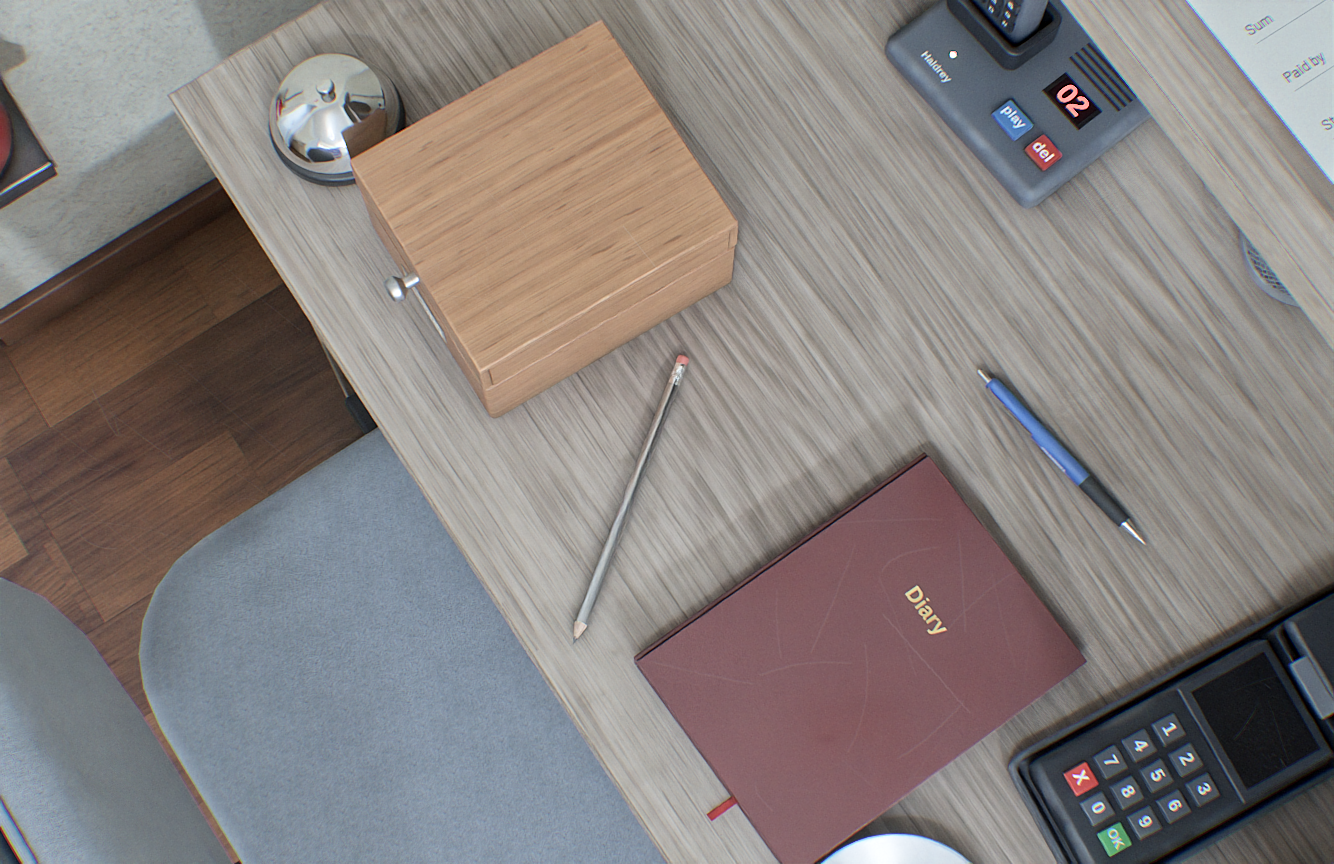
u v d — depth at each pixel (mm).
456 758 1570
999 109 1374
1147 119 1393
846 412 1351
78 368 2144
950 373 1357
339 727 1580
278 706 1586
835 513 1333
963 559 1305
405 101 1407
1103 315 1368
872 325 1366
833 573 1303
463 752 1571
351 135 1357
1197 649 1310
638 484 1331
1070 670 1287
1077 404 1352
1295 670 1249
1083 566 1324
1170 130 932
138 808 1211
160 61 1888
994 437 1346
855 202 1388
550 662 1309
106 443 2123
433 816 1561
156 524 2101
